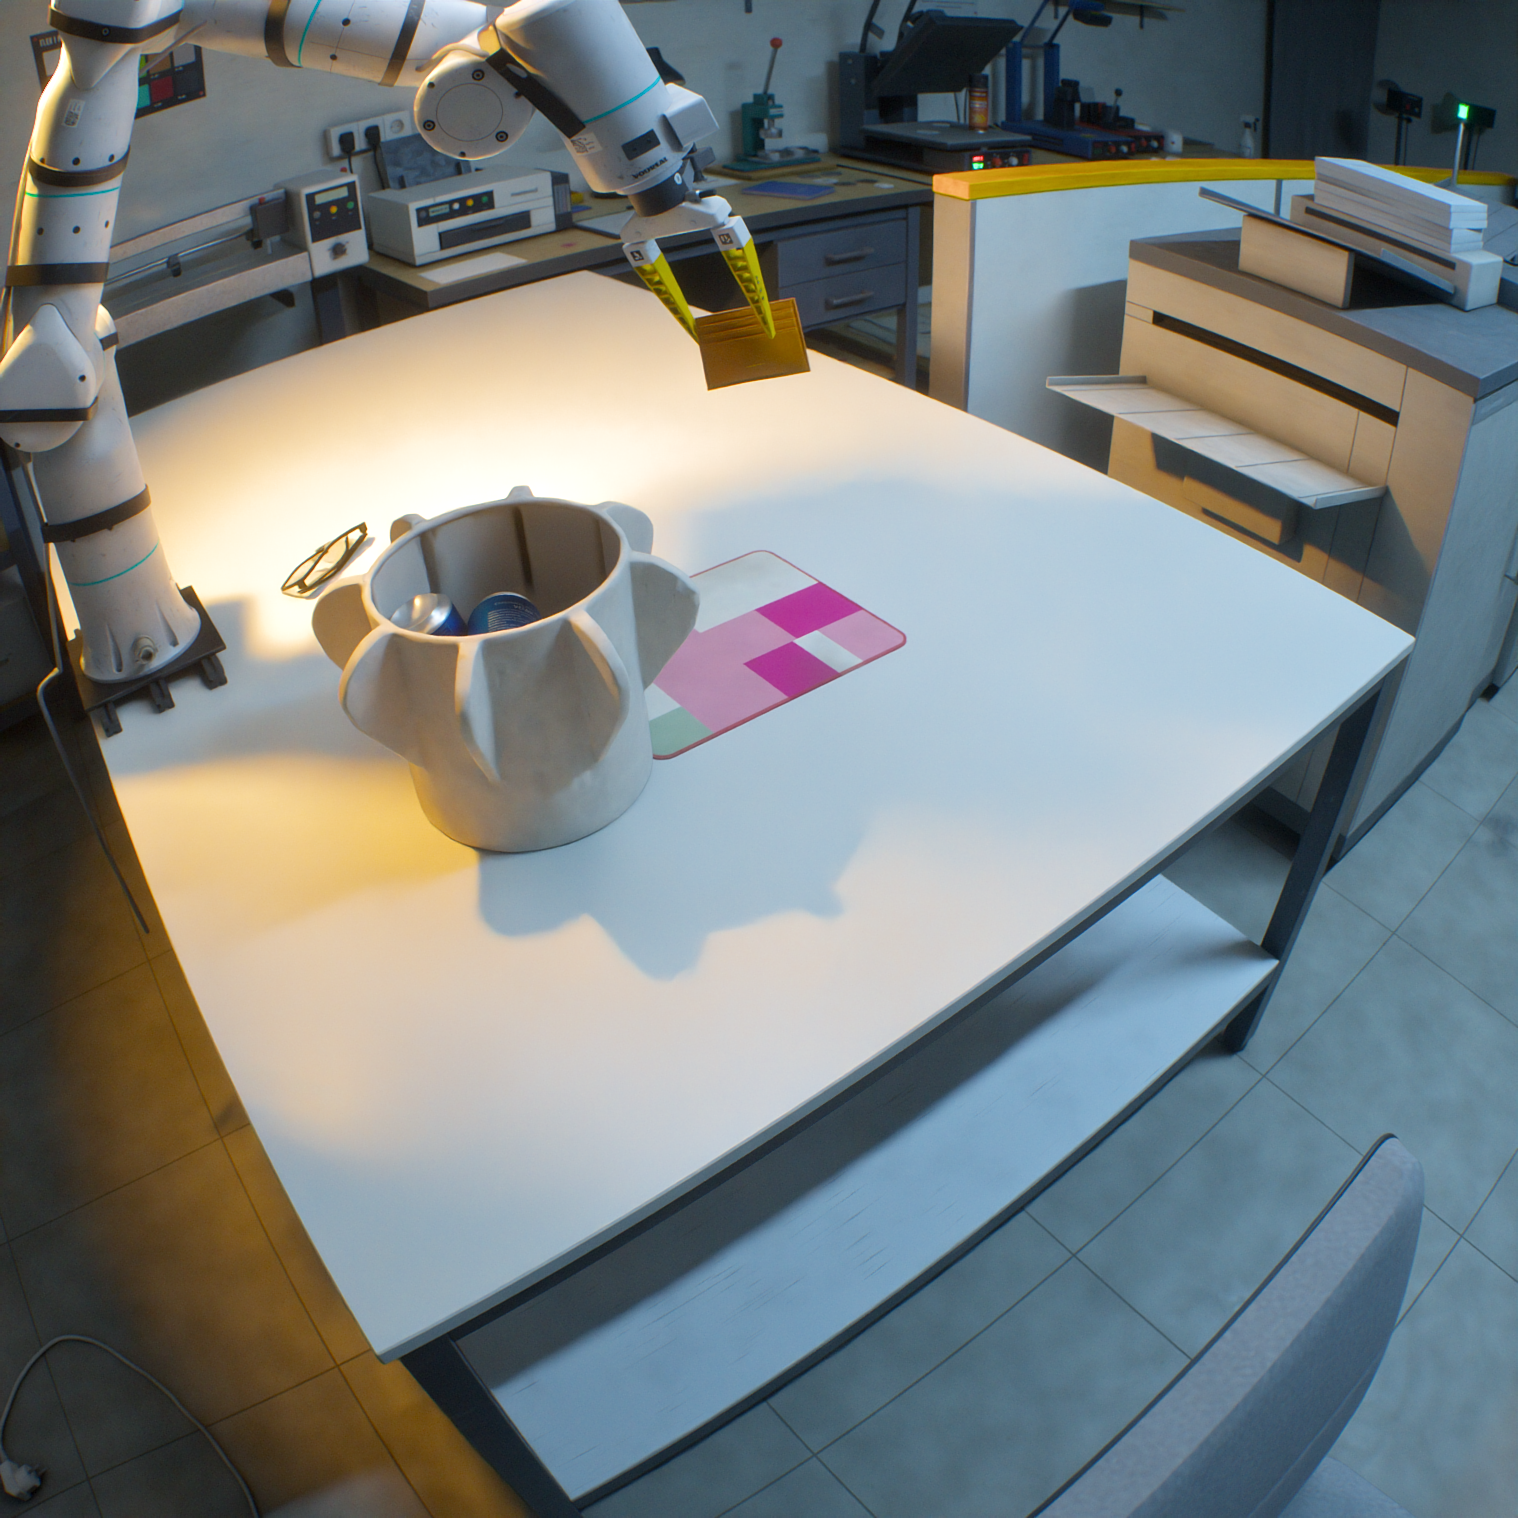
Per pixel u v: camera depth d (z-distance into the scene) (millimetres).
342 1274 667
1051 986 1509
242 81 2227
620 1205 712
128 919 1967
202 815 1023
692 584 939
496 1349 1134
